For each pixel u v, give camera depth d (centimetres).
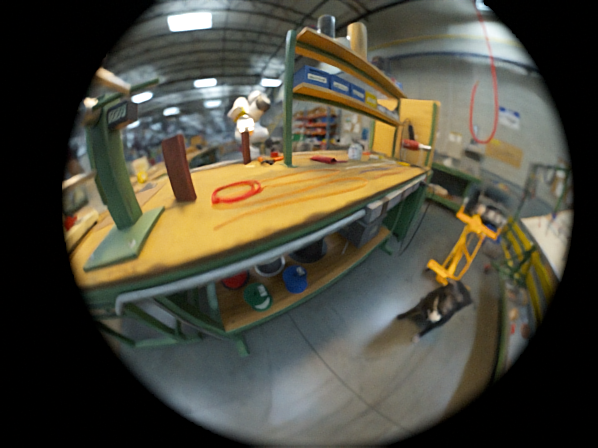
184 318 19.5
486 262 72.9
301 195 27.2
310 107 544.2
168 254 9.7
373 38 203.0
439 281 76.7
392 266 101.2
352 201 26.3
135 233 8.8
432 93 178.1
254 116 62.6
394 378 23.3
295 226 19.1
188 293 58.8
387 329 53.6
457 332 32.2
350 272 99.1
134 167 62.8
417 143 72.4
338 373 32.5
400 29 133.5
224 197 24.4
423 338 40.4
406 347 39.1
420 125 85.1
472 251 95.3
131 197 10.1
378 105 59.0
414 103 81.2
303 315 66.5
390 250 113.2
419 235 136.7
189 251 11.3
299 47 32.0
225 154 846.8
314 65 430.6
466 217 81.7
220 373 20.5
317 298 78.5
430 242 123.5
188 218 17.0
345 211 25.4
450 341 29.4
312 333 55.7
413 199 111.7
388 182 38.2
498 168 108.9
